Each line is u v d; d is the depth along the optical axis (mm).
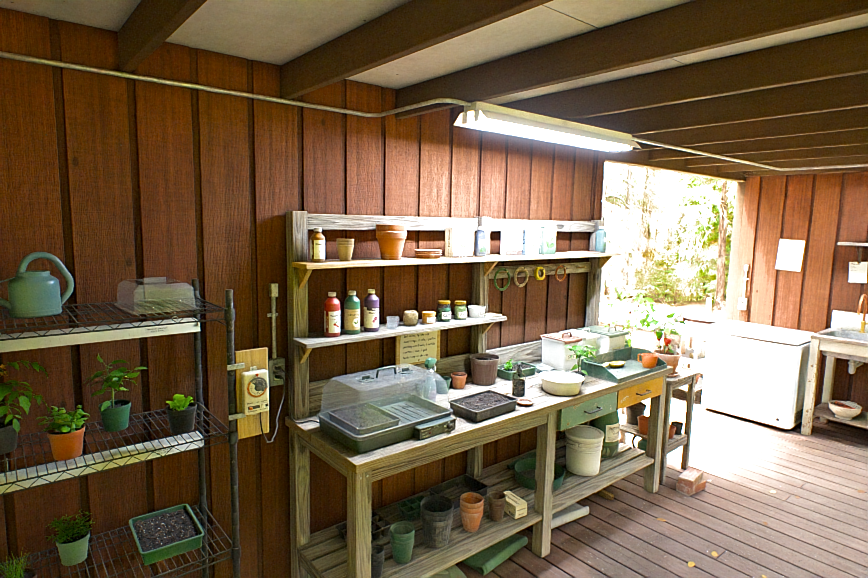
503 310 3392
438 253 2743
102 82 1929
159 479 2200
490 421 2487
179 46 2072
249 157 2297
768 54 1965
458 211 3064
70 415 1677
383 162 2724
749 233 5455
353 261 2459
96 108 1926
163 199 2095
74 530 1885
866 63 1751
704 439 4542
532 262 3517
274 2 1652
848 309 4863
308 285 2525
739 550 2988
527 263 3492
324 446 2214
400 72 2399
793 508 3448
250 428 1954
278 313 2446
